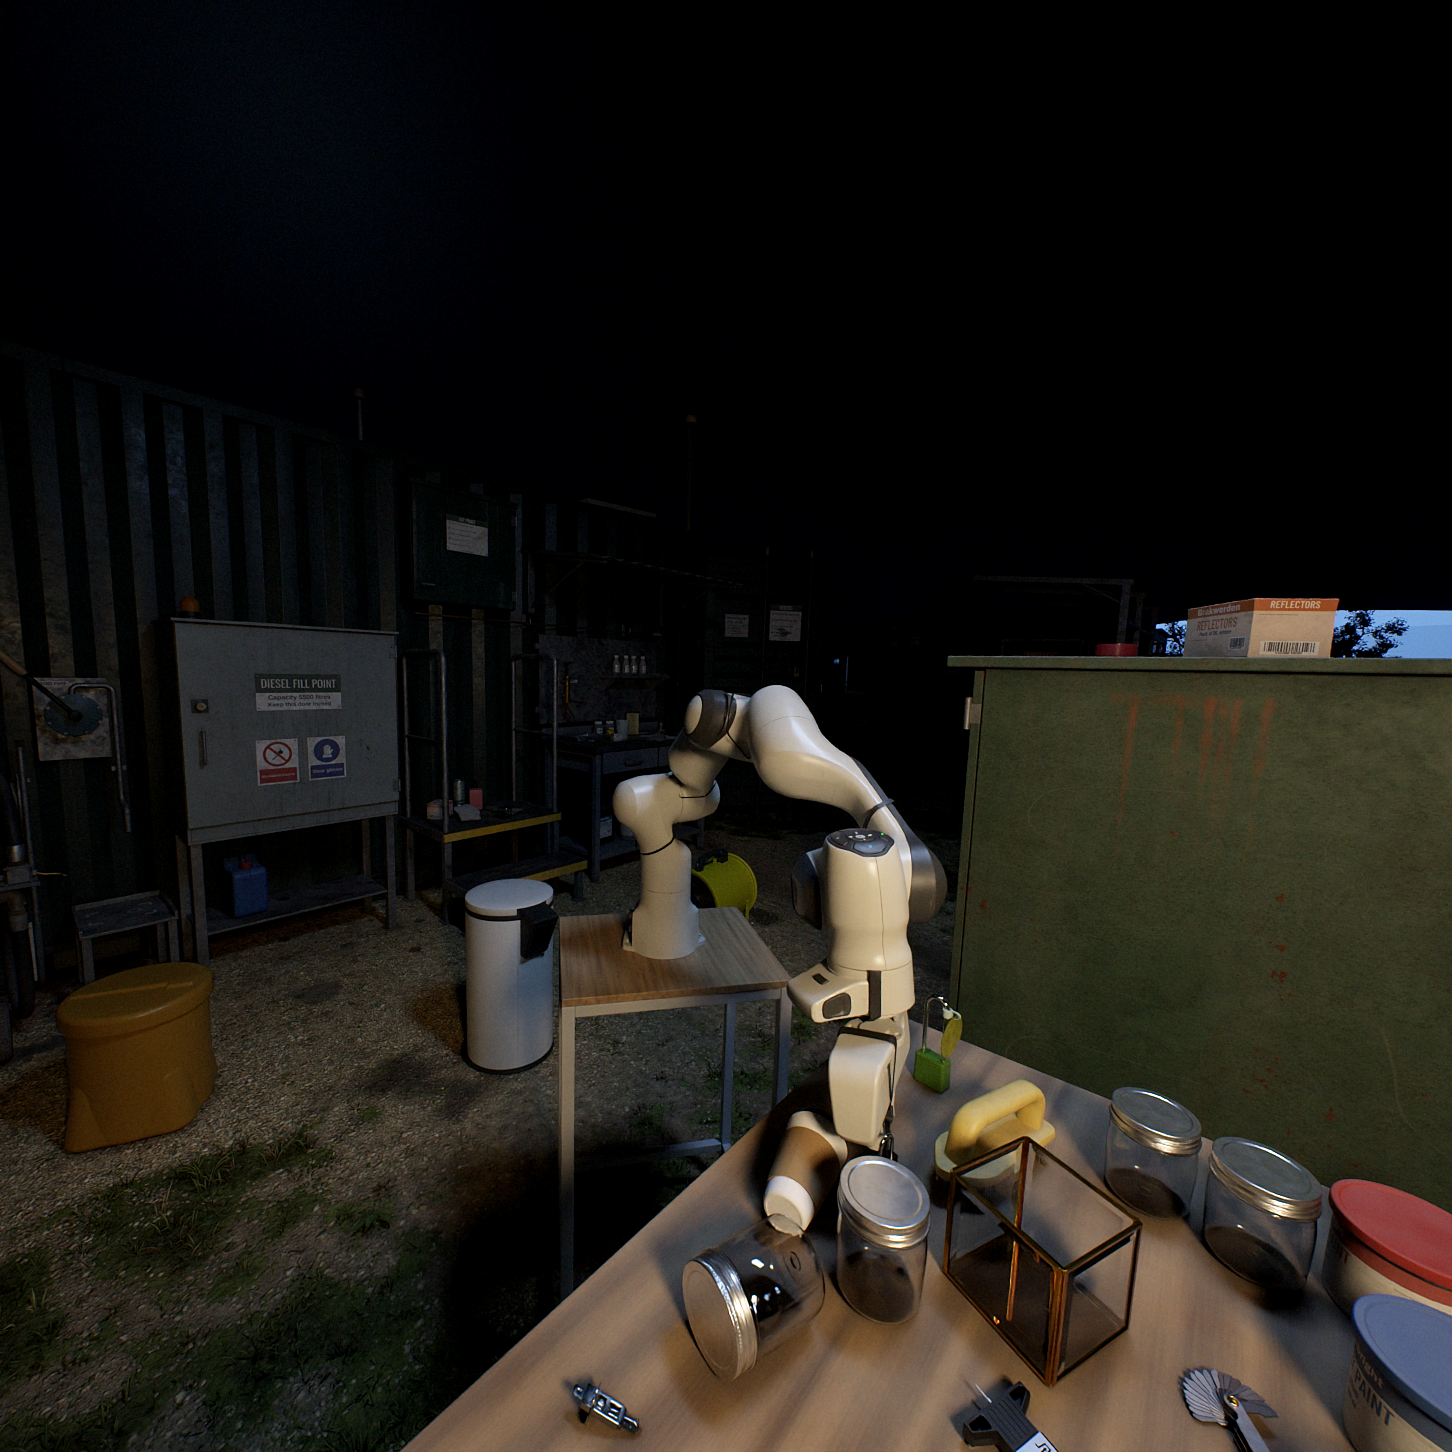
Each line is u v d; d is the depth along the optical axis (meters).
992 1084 0.790
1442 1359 0.406
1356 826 0.831
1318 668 0.824
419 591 3.441
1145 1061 1.007
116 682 2.695
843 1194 0.506
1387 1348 0.411
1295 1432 0.430
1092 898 1.041
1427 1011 0.800
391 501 3.445
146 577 2.709
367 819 3.409
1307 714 0.855
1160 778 0.968
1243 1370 0.468
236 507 2.938
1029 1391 0.440
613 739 4.220
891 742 10.749
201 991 1.881
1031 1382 0.456
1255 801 0.896
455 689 3.835
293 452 3.075
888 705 9.872
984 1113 0.621
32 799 2.539
